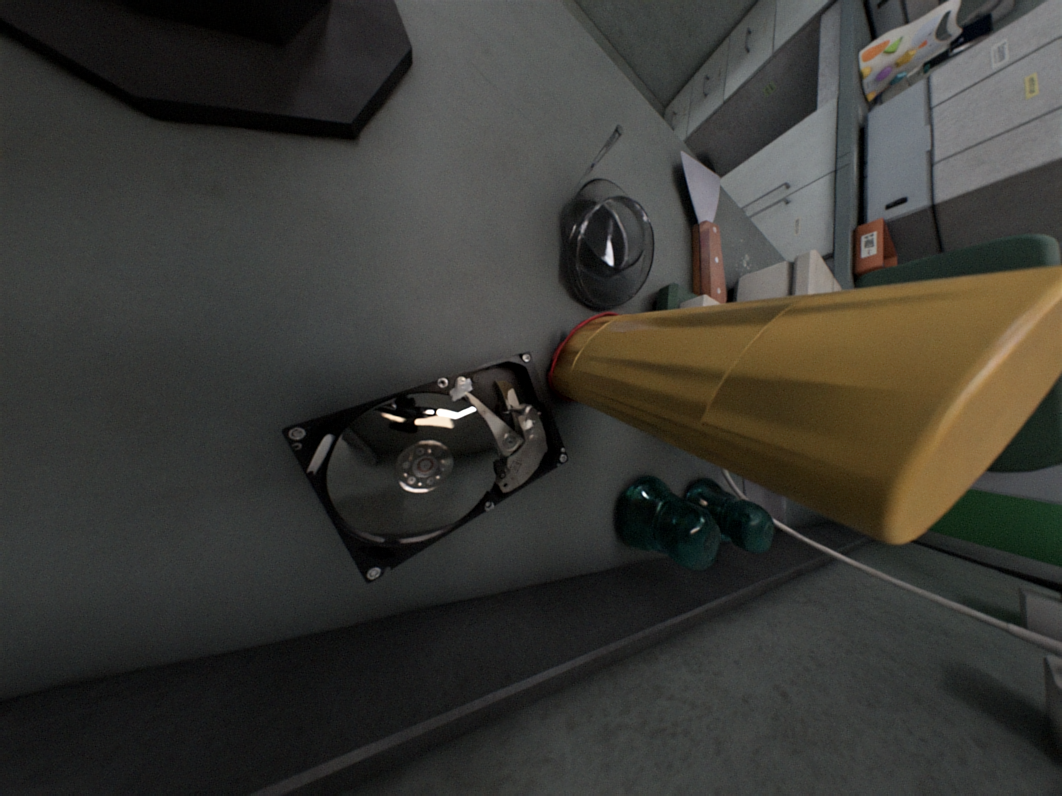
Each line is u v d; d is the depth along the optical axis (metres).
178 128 0.110
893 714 0.149
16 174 0.091
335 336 0.134
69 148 0.096
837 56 0.882
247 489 0.117
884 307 0.057
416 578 0.150
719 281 0.297
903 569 0.379
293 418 0.125
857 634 0.215
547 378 0.200
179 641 0.106
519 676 0.122
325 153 0.134
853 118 0.782
